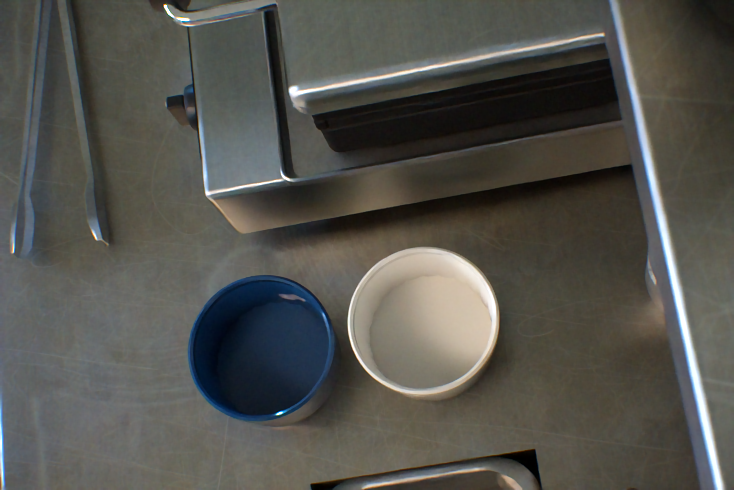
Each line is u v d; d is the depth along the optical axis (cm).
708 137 28.7
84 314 91.7
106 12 98.8
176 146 94.4
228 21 84.8
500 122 78.8
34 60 95.9
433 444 84.8
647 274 83.3
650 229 30.0
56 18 99.4
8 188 95.7
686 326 27.6
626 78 29.6
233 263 91.0
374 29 70.9
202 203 92.7
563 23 69.1
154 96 95.9
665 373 83.7
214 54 84.2
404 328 87.1
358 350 82.3
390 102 73.8
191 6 85.6
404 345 86.7
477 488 90.6
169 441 87.9
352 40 70.9
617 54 30.4
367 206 86.7
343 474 85.2
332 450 85.8
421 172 81.9
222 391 87.3
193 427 87.9
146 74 96.6
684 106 29.0
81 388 90.1
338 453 85.7
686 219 28.2
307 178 79.1
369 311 86.3
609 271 86.3
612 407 83.6
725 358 27.2
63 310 92.1
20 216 93.4
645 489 81.7
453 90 73.4
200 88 83.6
